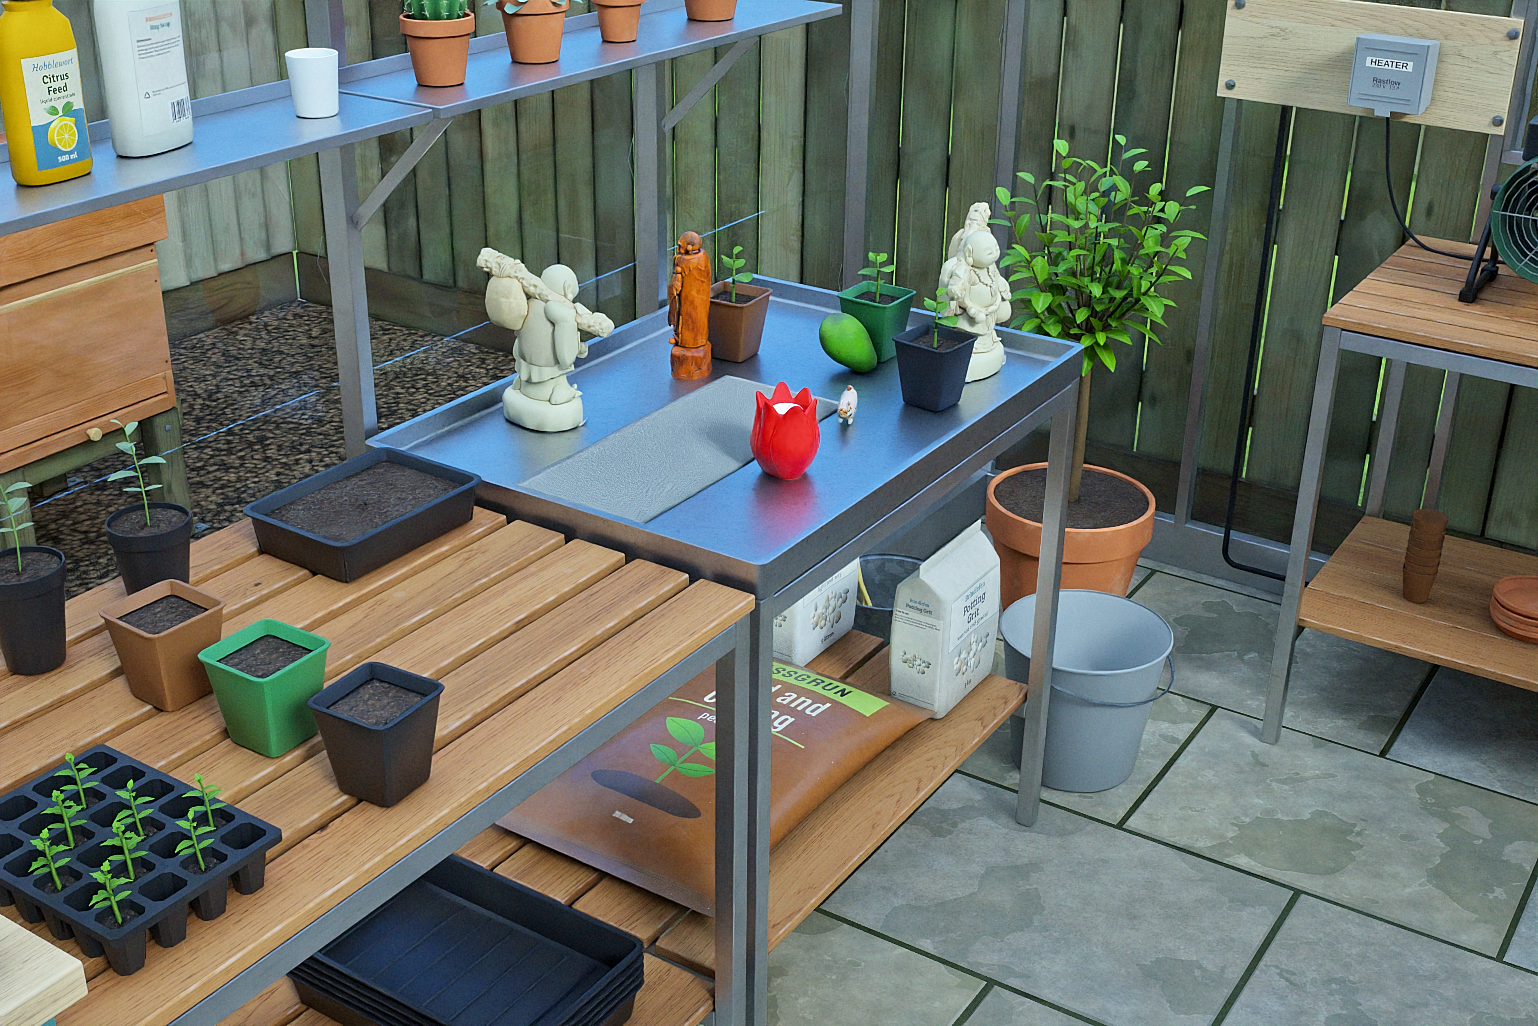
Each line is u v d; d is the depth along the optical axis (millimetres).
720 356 2566
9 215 1528
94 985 1325
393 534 1950
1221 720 3203
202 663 1683
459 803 1553
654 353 2592
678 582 1941
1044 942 2631
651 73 2554
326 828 1513
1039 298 3082
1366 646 3460
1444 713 3235
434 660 1775
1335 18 3168
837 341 2501
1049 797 2976
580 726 1686
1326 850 2846
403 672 1567
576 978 2093
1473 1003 2514
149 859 1387
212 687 1605
